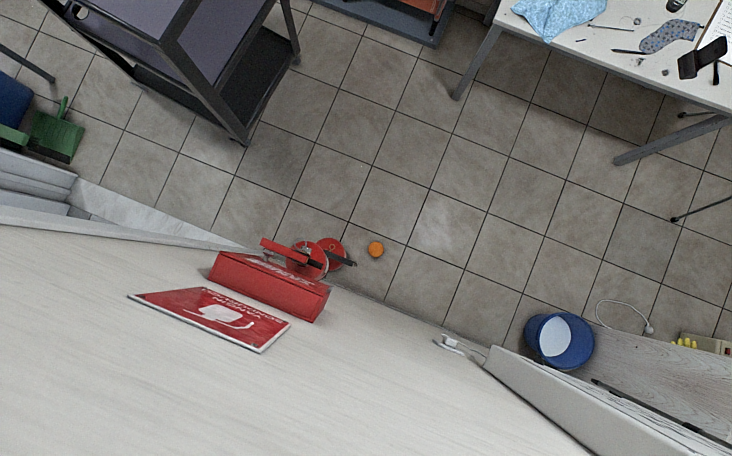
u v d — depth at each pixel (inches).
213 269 28.30
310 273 42.90
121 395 9.09
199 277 27.90
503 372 38.40
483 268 85.77
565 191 86.94
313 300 28.18
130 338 12.49
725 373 51.36
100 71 88.43
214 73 61.30
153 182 86.79
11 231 19.41
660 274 85.81
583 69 88.82
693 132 67.02
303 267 41.75
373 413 14.89
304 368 16.97
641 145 87.70
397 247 86.02
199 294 21.90
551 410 28.81
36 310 11.72
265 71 80.64
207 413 9.89
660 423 27.48
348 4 89.40
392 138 87.60
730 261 86.05
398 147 87.47
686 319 85.19
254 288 28.22
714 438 44.25
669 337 84.92
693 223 86.58
